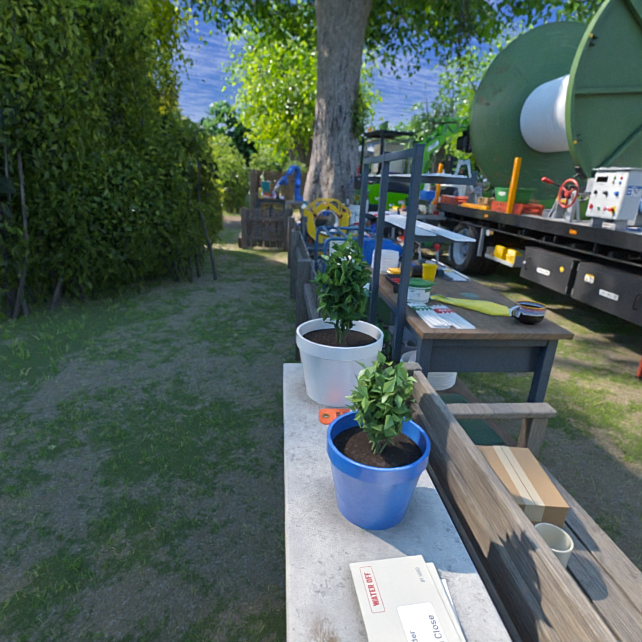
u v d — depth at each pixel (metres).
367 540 0.648
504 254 5.211
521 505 1.026
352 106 12.242
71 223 3.498
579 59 3.751
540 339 1.444
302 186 17.814
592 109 3.969
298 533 0.655
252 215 7.403
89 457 1.902
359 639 0.507
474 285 2.081
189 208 4.697
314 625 0.521
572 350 3.446
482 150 5.968
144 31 4.235
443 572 0.600
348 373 0.978
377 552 0.628
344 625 0.523
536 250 4.391
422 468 0.634
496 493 0.731
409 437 0.732
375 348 0.983
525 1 10.445
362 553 0.625
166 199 4.600
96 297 4.086
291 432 0.914
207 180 6.318
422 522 0.687
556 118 5.128
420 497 0.742
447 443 0.944
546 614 0.593
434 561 0.617
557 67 5.704
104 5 3.773
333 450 0.643
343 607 0.545
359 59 12.012
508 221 4.791
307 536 0.650
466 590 0.575
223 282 5.146
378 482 0.609
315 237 4.730
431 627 0.511
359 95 12.253
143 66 4.641
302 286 2.862
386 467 0.652
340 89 11.978
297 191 8.673
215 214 6.626
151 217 4.316
